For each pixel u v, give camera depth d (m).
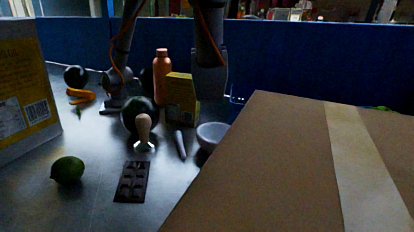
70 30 1.325
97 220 0.383
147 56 1.093
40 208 0.405
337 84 0.717
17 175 0.486
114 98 0.805
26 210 0.400
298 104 0.363
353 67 0.676
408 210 0.166
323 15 10.067
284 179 0.199
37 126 0.578
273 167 0.215
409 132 0.278
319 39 0.694
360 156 0.230
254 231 0.151
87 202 0.420
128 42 0.677
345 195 0.180
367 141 0.258
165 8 14.164
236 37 0.830
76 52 1.379
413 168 0.212
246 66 0.854
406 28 0.579
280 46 0.762
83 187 0.456
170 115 0.706
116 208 0.407
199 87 0.475
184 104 0.666
